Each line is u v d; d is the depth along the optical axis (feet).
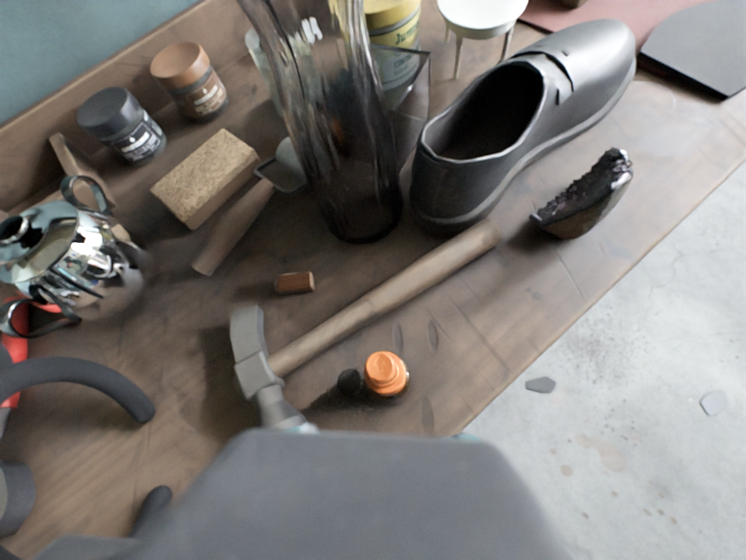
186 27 1.361
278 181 1.215
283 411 0.787
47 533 0.862
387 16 1.067
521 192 1.024
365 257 1.027
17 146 1.282
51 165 1.391
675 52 1.094
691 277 2.740
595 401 2.507
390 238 1.038
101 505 0.867
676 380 2.472
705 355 2.504
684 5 1.200
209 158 1.188
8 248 0.858
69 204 0.915
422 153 0.790
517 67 1.092
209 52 1.473
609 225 0.933
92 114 1.218
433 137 0.920
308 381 0.904
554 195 1.000
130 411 0.891
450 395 0.829
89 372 0.796
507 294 0.905
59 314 0.955
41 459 0.946
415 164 0.849
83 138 1.397
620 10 1.246
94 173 1.347
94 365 0.814
